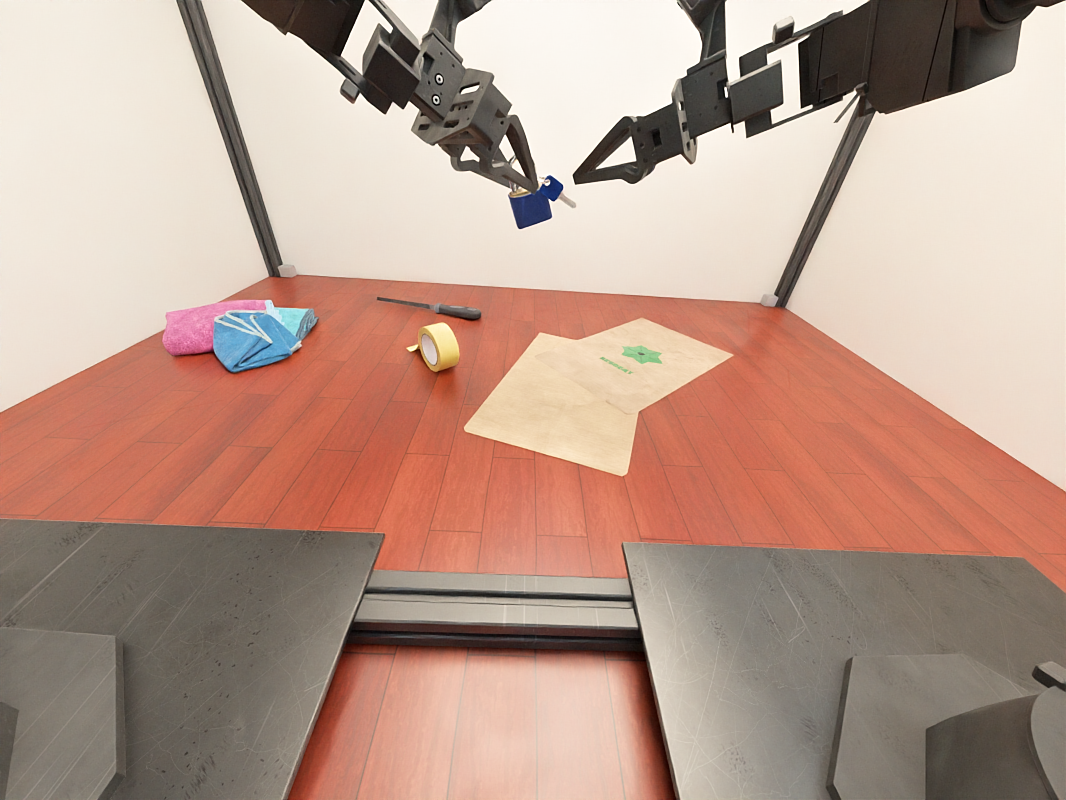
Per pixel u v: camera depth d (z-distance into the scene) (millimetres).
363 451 470
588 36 743
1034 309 527
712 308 989
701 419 571
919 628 285
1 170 477
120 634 250
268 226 931
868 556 335
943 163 653
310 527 376
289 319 714
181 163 722
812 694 246
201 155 764
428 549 364
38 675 222
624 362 703
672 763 214
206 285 792
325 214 926
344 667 281
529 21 731
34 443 447
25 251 504
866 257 792
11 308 493
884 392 675
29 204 506
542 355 705
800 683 250
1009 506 460
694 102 315
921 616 293
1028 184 540
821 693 246
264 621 262
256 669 238
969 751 192
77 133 555
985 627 289
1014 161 557
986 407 575
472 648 296
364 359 658
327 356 659
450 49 311
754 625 280
